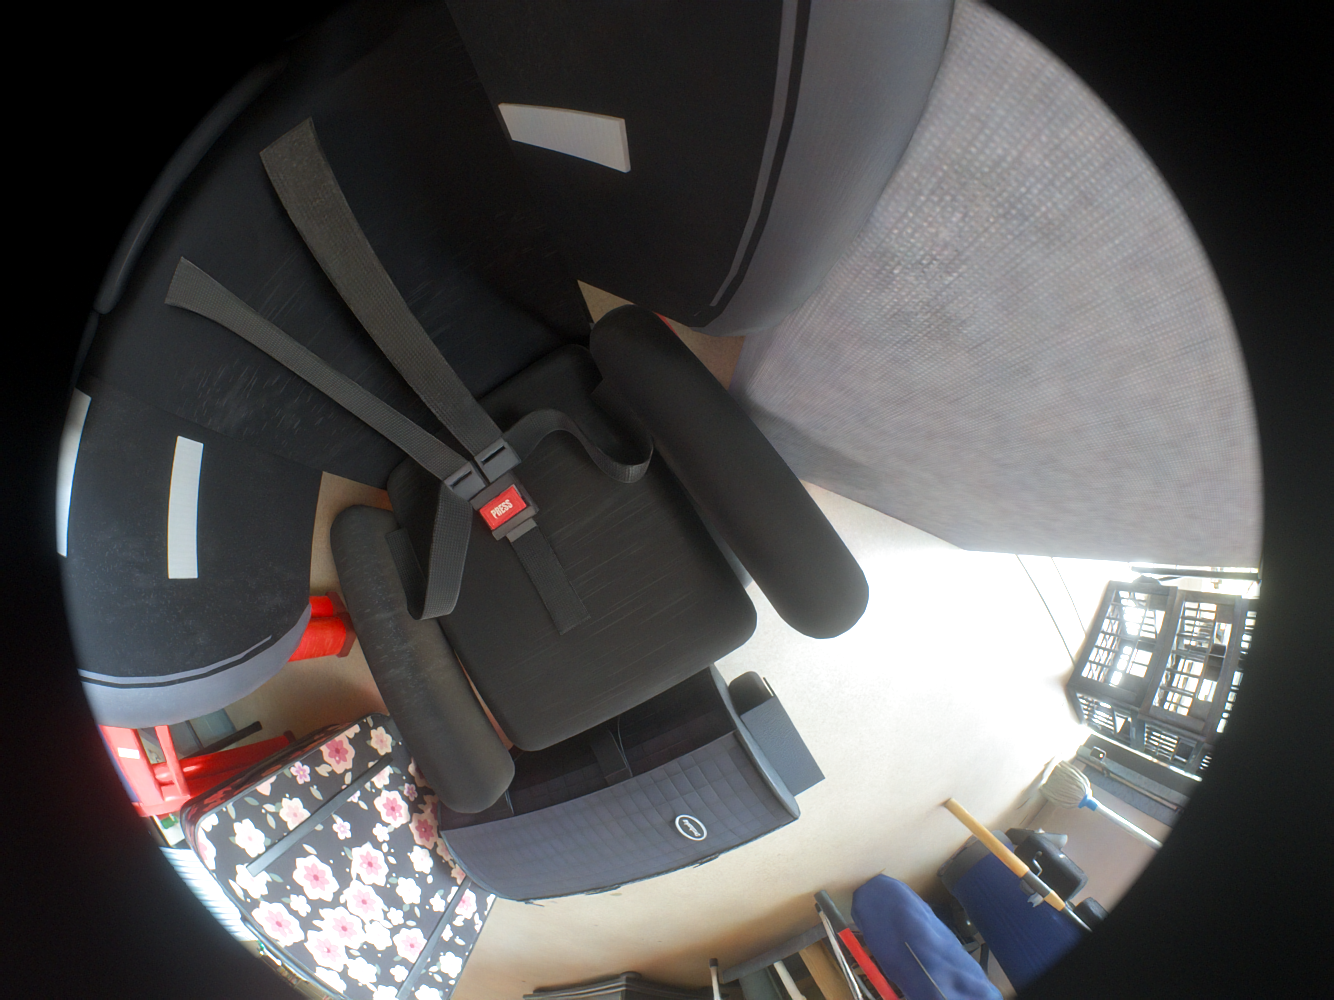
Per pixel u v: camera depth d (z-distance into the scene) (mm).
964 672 496
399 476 363
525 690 326
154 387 66
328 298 170
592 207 165
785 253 111
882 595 503
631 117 87
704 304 186
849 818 487
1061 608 496
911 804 485
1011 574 501
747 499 276
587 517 343
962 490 288
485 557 344
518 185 184
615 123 91
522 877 307
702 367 304
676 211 127
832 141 57
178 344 73
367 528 315
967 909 277
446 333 282
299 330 169
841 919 375
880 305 131
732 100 60
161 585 75
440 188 155
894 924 300
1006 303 86
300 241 115
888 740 493
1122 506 126
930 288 105
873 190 72
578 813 323
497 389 372
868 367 184
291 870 111
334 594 491
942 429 207
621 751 351
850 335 163
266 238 91
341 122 64
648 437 332
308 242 107
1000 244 65
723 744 328
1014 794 477
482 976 452
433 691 293
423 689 286
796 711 497
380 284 169
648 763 337
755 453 280
